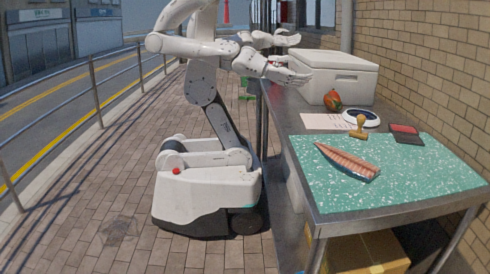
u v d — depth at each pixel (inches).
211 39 43.74
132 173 76.26
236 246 50.63
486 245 18.18
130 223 55.89
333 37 71.95
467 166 21.72
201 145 57.24
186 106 136.13
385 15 41.72
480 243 19.30
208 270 44.77
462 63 23.66
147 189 68.86
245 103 138.62
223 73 217.70
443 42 26.87
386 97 45.47
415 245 33.34
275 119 36.64
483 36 18.86
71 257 43.63
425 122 33.35
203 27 42.66
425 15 29.71
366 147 27.33
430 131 32.10
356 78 39.83
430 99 31.72
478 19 19.01
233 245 50.90
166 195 49.78
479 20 18.88
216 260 47.14
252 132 103.64
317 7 90.40
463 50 23.03
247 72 35.83
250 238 52.69
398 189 19.74
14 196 50.82
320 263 20.24
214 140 57.06
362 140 29.01
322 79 39.71
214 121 49.72
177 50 36.65
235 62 35.22
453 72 25.76
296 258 38.16
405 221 17.59
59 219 54.02
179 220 50.13
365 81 39.74
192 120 116.97
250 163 52.80
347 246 30.24
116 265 43.91
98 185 69.49
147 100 149.78
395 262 26.27
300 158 25.61
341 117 36.32
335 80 39.96
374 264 26.71
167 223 51.55
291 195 51.33
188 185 47.75
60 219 54.09
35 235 47.12
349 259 28.14
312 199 19.76
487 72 19.31
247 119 116.84
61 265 40.99
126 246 49.07
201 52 36.26
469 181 19.14
